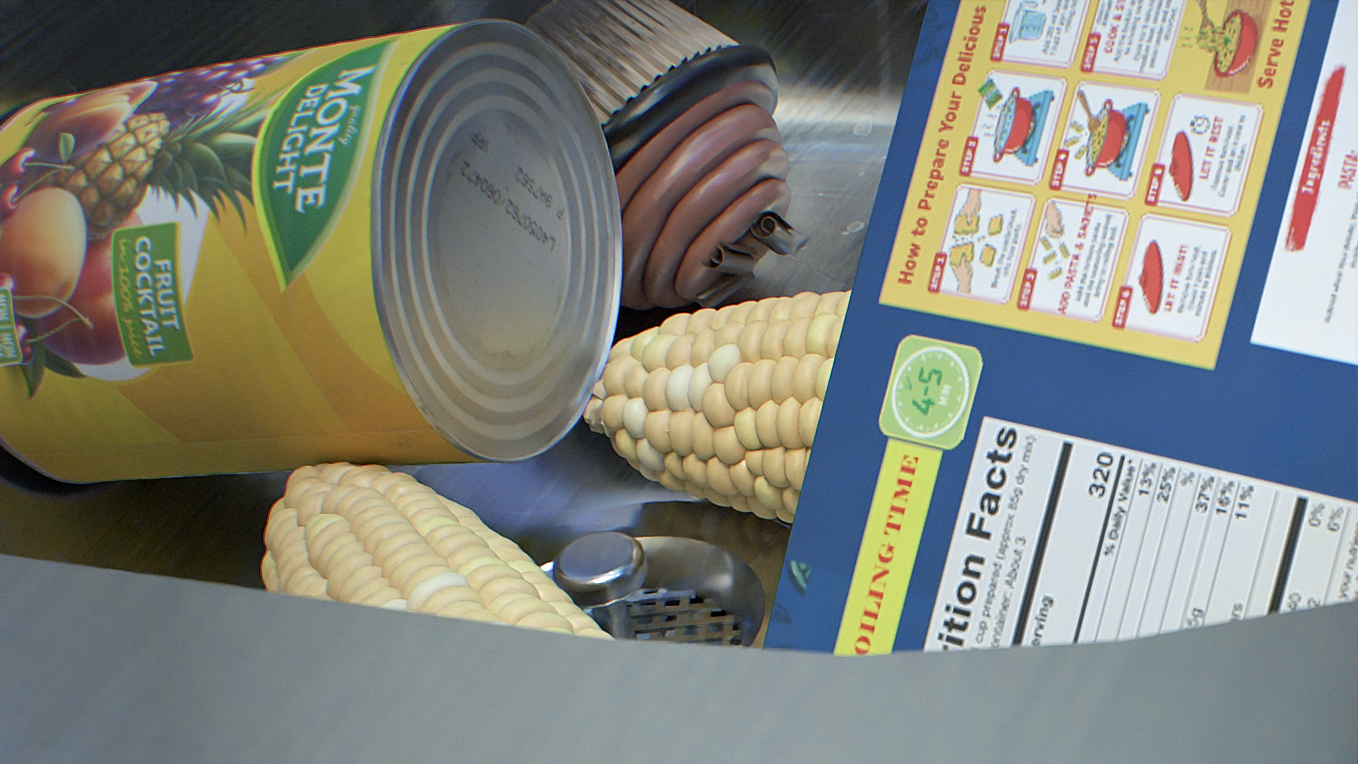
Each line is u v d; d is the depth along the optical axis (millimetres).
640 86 444
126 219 376
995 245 318
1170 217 304
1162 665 103
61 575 118
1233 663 103
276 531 376
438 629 110
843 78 533
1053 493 311
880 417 326
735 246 462
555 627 334
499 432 395
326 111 366
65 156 386
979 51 321
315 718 106
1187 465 301
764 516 412
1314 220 294
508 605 336
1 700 110
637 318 487
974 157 320
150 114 383
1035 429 313
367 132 360
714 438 401
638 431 409
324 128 364
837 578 328
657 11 460
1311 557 292
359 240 360
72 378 390
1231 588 298
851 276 490
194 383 382
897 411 325
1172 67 305
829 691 104
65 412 396
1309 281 294
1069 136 313
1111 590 306
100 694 109
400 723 105
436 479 449
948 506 320
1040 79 315
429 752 103
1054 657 104
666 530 423
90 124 389
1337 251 292
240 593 114
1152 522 304
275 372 376
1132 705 101
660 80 444
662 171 450
